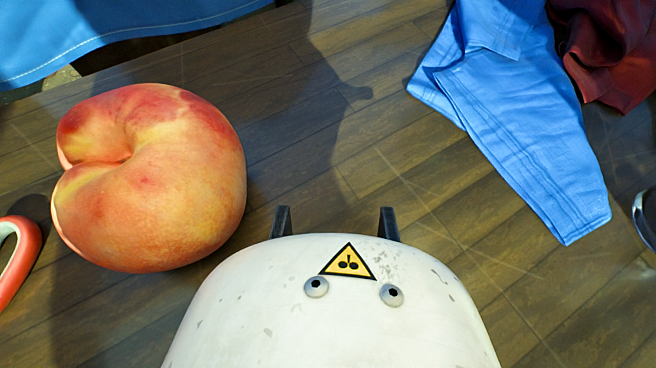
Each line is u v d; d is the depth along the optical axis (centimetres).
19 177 19.5
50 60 22.8
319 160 20.9
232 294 6.1
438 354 5.0
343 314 5.3
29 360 15.2
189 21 25.2
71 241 12.0
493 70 24.4
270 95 23.2
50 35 22.0
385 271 6.2
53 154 20.3
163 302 16.6
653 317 17.3
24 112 21.7
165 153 12.2
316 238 7.0
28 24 20.7
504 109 22.7
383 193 20.0
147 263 12.3
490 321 16.8
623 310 17.4
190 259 13.4
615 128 23.1
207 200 12.6
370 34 26.6
